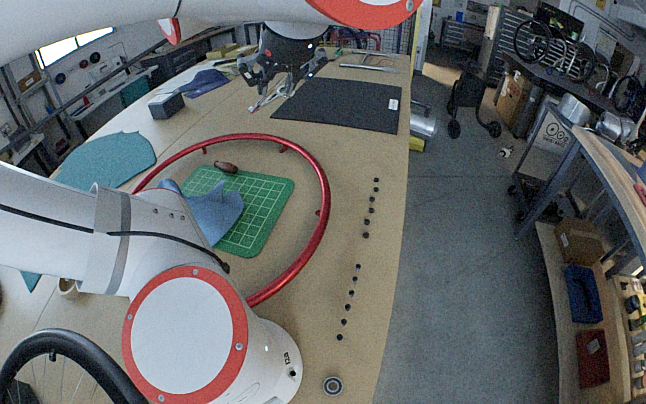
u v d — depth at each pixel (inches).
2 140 34.84
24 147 34.94
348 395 11.02
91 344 8.40
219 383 4.97
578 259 38.27
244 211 19.86
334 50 56.55
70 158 28.99
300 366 11.52
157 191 10.41
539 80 67.25
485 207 64.50
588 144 28.28
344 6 2.10
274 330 11.64
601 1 58.83
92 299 13.66
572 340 28.66
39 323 10.85
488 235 57.83
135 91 70.41
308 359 12.46
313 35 8.89
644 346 17.91
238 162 24.50
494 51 121.24
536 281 47.35
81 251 5.65
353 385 11.40
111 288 6.71
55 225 4.79
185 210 10.81
